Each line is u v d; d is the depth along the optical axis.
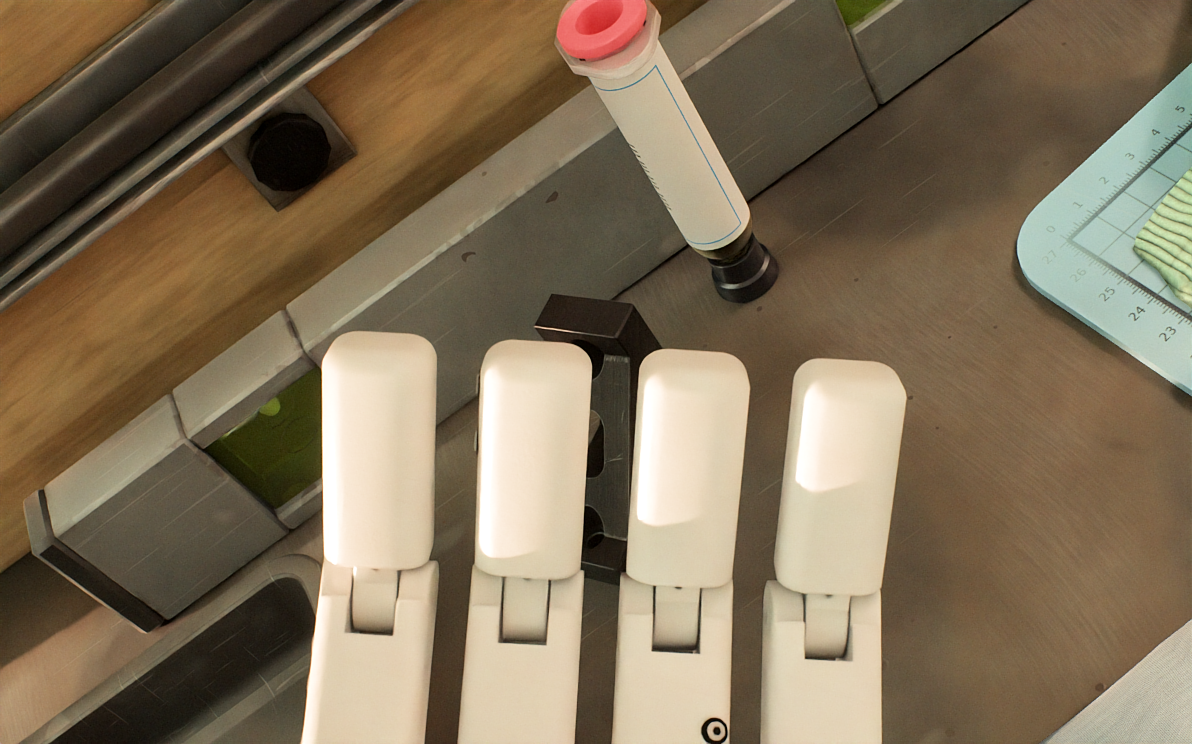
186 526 0.415
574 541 0.192
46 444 0.457
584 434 0.188
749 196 0.429
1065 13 0.421
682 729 0.188
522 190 0.395
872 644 0.193
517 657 0.191
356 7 0.383
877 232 0.403
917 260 0.392
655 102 0.353
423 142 0.450
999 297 0.373
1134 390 0.341
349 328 0.397
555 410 0.184
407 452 0.187
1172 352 0.339
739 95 0.405
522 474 0.187
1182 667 0.280
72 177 0.379
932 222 0.397
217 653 0.390
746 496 0.372
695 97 0.400
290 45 0.385
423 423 0.187
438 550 0.405
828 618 0.196
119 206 0.388
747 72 0.402
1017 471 0.343
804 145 0.426
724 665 0.192
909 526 0.347
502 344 0.189
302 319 0.403
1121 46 0.404
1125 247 0.361
